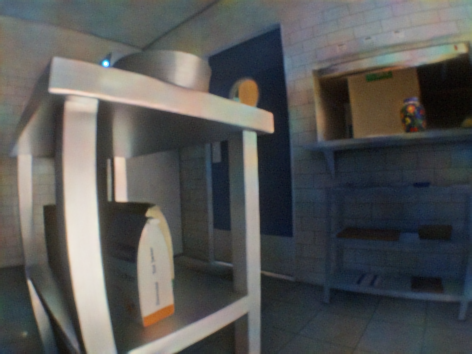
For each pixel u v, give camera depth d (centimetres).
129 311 37.3
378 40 143.5
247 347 48.1
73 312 25.7
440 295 103.7
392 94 241.5
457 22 108.1
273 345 108.6
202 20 251.2
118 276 38.5
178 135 50.6
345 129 610.5
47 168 237.8
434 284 113.6
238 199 49.3
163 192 258.0
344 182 165.0
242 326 49.0
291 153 190.1
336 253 168.2
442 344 81.7
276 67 201.0
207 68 46.8
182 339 35.5
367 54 150.1
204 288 52.1
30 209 61.9
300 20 180.3
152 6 235.6
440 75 382.5
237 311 45.3
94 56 275.3
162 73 40.7
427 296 108.4
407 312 117.8
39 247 226.4
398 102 238.0
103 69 25.9
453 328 90.0
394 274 141.7
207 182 247.2
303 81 182.1
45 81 22.6
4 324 104.1
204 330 39.0
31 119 29.8
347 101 593.8
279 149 201.6
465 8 102.4
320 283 175.2
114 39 291.2
